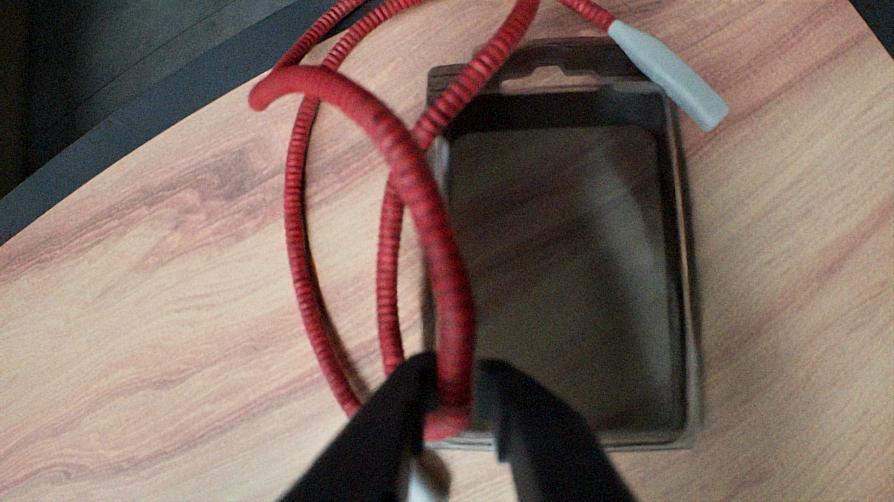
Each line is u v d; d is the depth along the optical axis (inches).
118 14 45.89
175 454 6.59
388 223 5.33
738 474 5.01
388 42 7.17
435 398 3.68
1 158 41.47
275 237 6.91
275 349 6.57
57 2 50.14
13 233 8.55
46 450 7.18
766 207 5.56
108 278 7.49
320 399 6.30
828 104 5.58
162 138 7.80
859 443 4.70
